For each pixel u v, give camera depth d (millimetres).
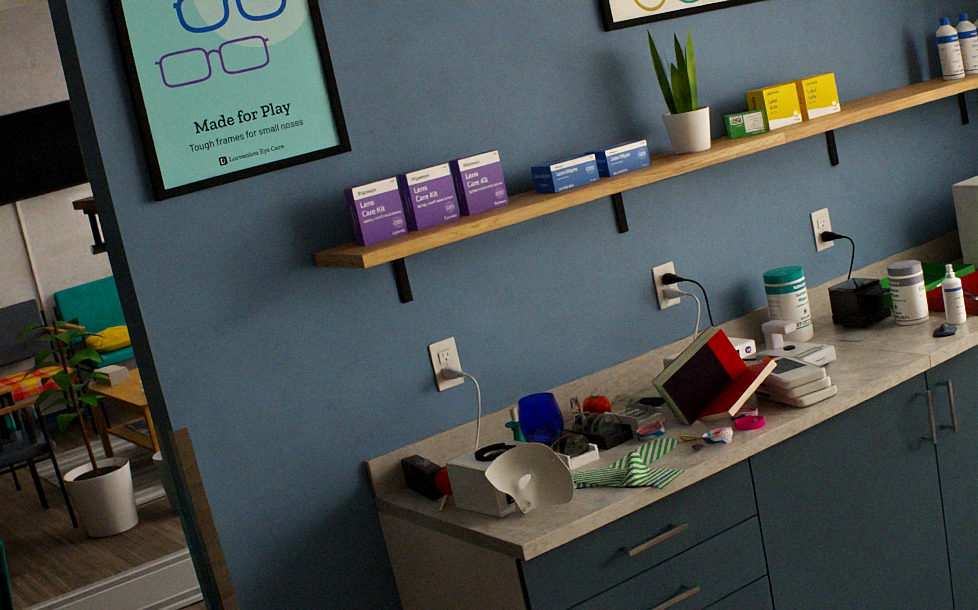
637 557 2853
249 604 2978
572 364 3438
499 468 2824
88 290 8743
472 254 3259
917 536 3368
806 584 3147
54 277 8714
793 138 3525
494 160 3138
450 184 3076
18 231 8563
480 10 3239
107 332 8527
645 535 2862
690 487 2926
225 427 2931
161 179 2803
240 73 2898
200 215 2876
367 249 2908
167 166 2818
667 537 2844
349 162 3067
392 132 3124
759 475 3039
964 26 4063
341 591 3105
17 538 6482
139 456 7567
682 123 3412
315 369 3045
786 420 3070
